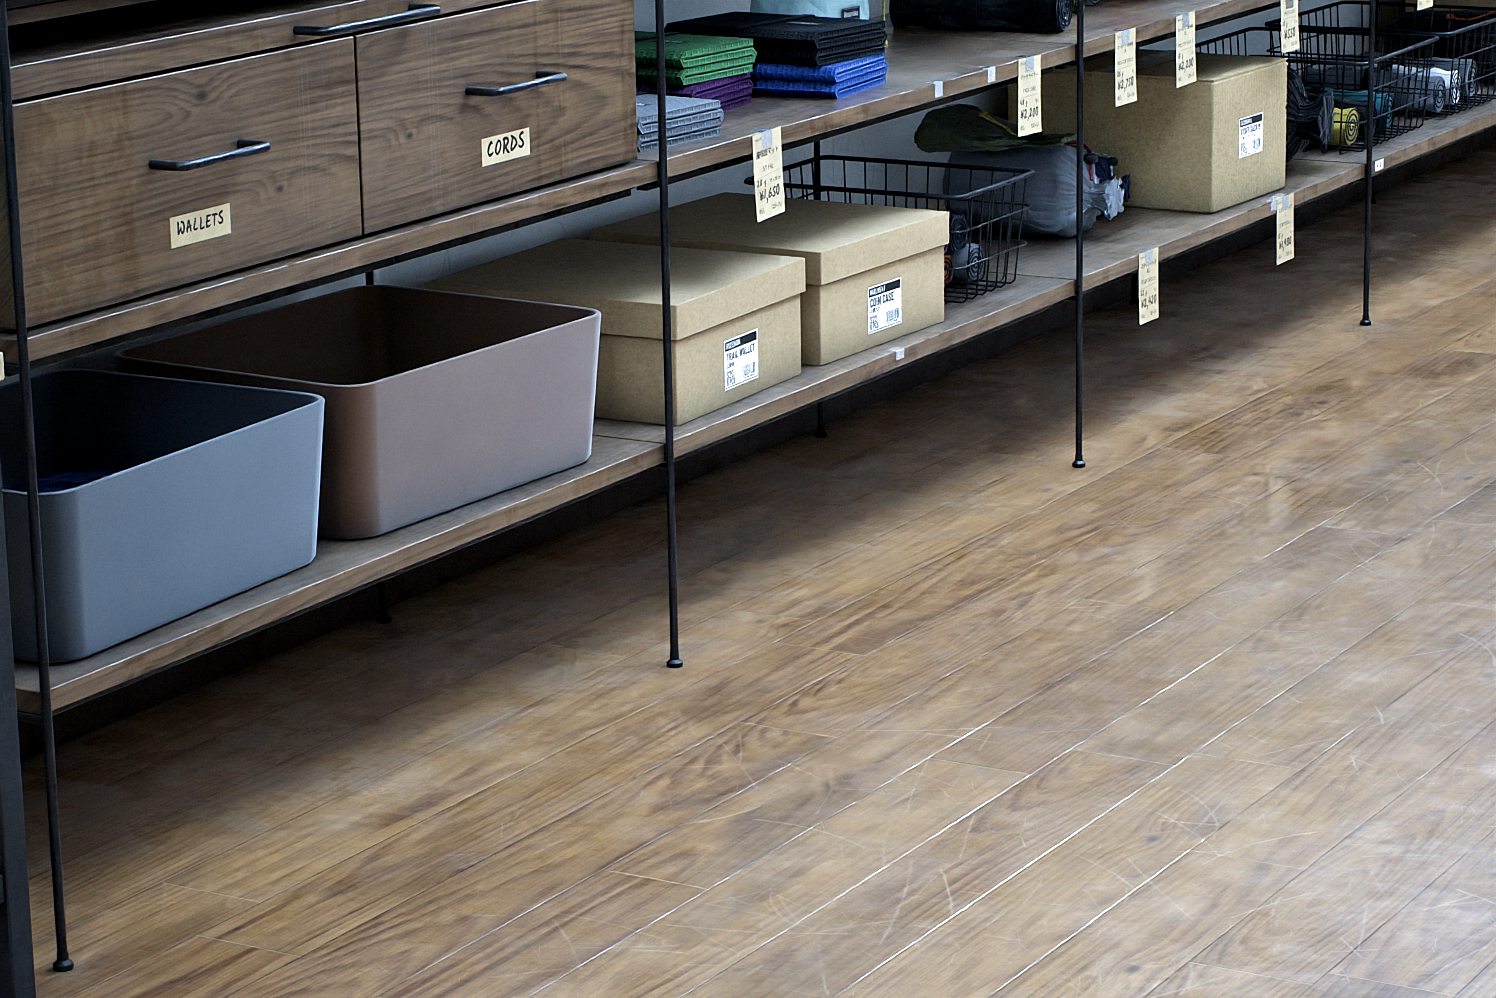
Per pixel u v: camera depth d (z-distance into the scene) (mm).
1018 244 4332
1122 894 3042
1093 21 4504
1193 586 3919
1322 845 3146
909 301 4089
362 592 3853
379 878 3109
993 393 4809
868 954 2924
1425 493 4276
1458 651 3677
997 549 4075
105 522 2947
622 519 4228
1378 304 5311
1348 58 5738
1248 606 3843
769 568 4017
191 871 3134
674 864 3129
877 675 3635
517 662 3698
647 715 3525
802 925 2987
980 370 4942
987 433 4597
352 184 3168
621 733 3473
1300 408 4697
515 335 3601
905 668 3655
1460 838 3156
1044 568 3997
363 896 3069
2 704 2771
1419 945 2921
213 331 3505
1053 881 3074
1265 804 3249
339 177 3151
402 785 3340
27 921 2822
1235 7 4691
